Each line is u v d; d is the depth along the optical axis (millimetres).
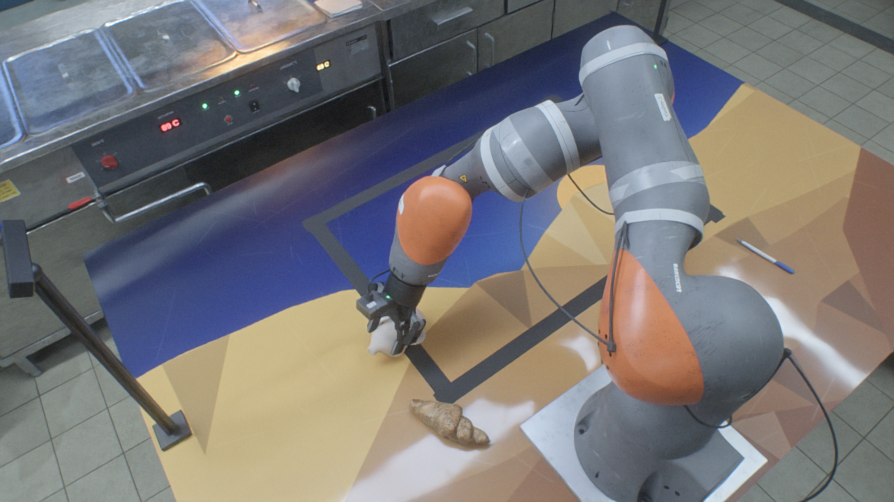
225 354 1275
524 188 997
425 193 1016
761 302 777
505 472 1086
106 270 1443
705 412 862
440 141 1693
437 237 1038
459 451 1116
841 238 1398
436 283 1371
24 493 1931
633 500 1008
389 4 2085
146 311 1358
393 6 2075
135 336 1315
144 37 2020
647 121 856
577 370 1212
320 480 1092
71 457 2006
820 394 1150
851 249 1376
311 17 2046
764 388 1165
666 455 920
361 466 1106
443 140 1695
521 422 1147
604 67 877
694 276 810
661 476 959
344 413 1176
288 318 1328
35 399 2155
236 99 1964
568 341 1256
